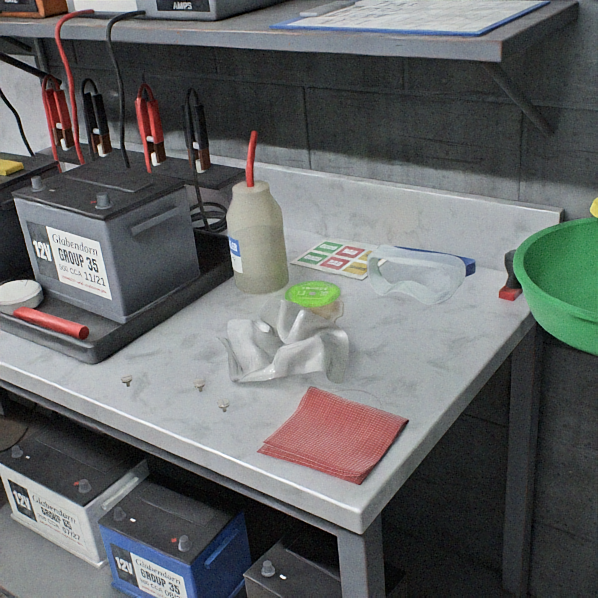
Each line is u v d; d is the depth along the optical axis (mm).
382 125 1370
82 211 1214
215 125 1595
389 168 1399
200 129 1507
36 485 1737
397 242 1426
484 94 1238
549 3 1089
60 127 1755
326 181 1460
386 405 1029
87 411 1117
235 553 1606
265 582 1420
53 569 1737
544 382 1403
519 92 1045
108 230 1197
